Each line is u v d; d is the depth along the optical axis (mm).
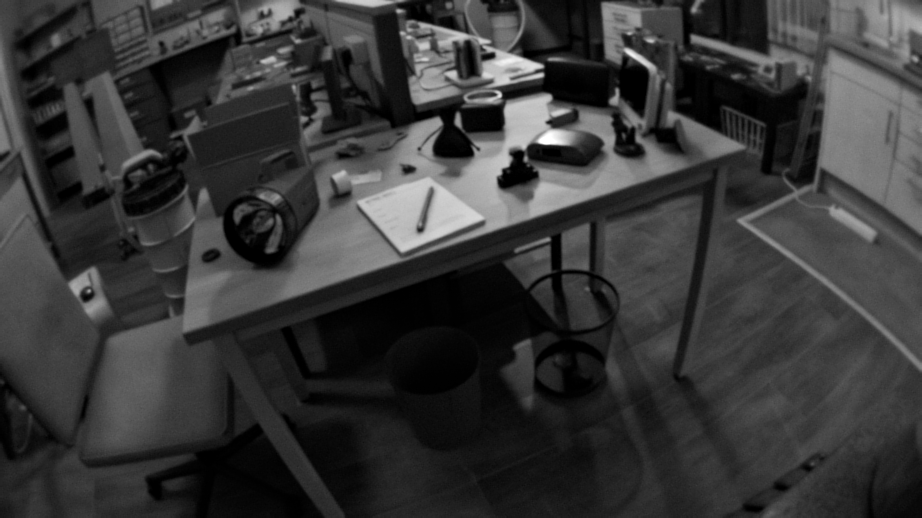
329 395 1538
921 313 1250
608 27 3291
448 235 813
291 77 1972
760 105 2719
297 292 747
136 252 2543
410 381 1391
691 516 1000
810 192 2109
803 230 1863
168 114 3913
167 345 1096
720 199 1050
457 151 1055
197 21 3846
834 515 356
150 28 3678
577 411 1361
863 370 1176
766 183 2236
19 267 811
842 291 1499
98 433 864
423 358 1391
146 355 1072
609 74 1170
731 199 2155
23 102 3103
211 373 1008
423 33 2318
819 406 1140
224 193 985
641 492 1099
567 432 1307
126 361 1055
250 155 962
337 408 1490
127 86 3391
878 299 1403
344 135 1264
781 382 1262
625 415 1316
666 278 1773
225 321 714
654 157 963
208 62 4082
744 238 1892
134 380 1004
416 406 1199
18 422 1436
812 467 490
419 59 1720
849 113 1705
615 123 1001
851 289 1494
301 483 996
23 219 883
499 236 824
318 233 885
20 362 716
